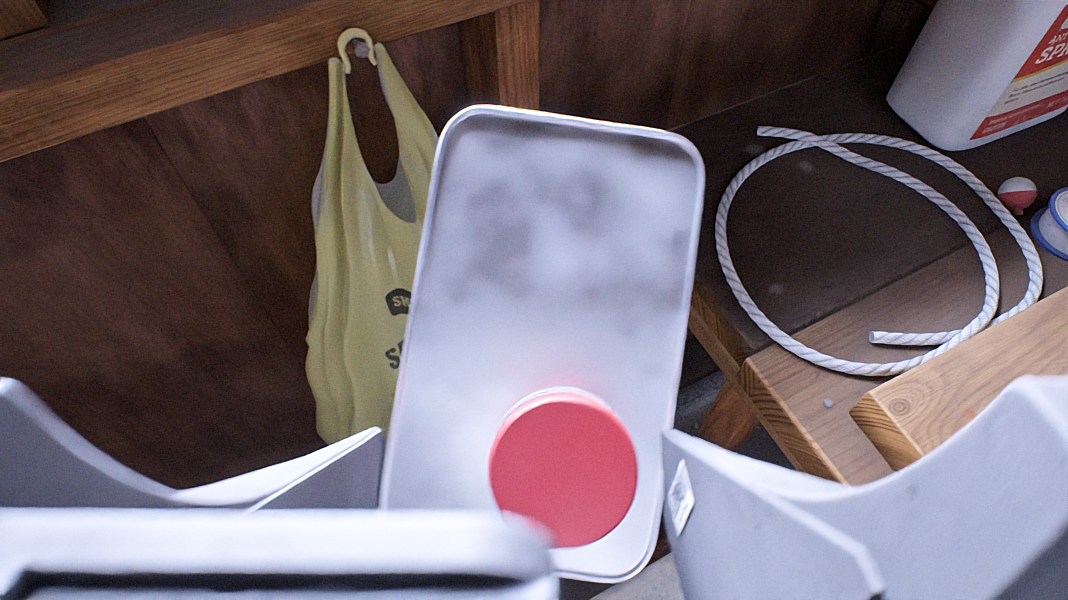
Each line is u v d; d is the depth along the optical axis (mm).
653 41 706
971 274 578
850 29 860
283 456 1012
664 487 147
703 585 121
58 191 516
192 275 649
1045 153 666
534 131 157
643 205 156
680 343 151
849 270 581
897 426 457
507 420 135
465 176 157
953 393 471
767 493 93
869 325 548
